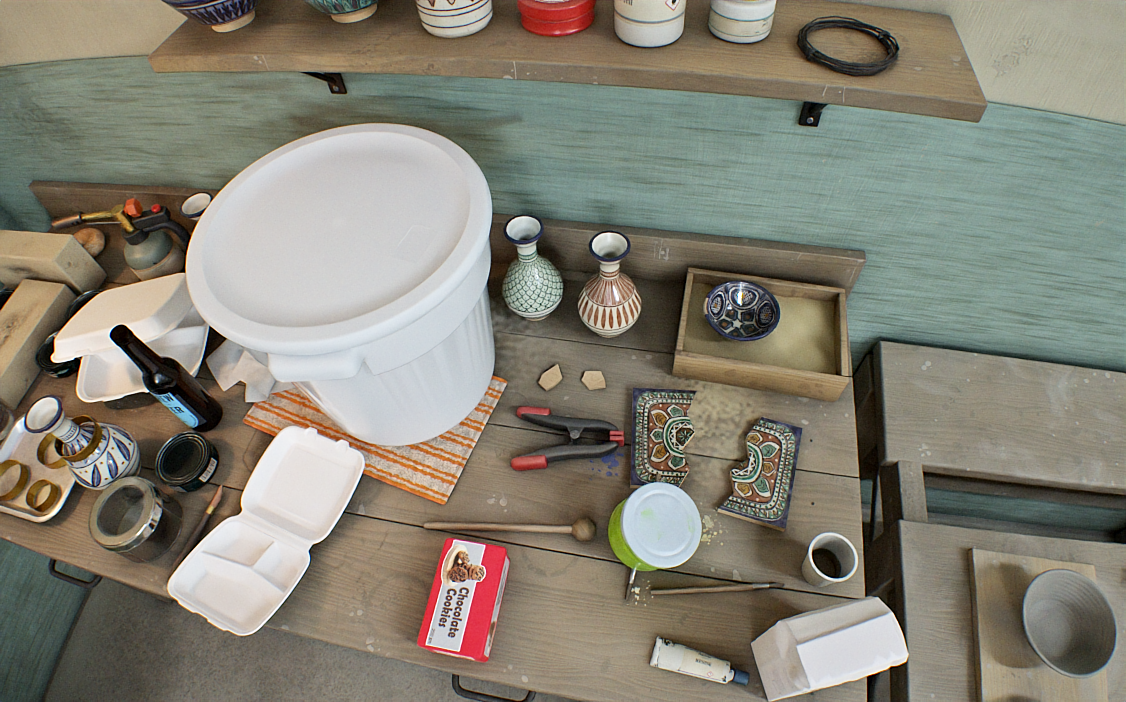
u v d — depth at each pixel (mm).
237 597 735
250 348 579
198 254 635
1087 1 556
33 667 1386
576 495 816
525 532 791
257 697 1426
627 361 934
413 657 709
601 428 850
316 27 640
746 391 895
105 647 1492
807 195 847
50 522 817
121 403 931
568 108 804
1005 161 734
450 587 708
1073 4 564
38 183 1124
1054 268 855
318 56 607
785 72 546
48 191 1123
